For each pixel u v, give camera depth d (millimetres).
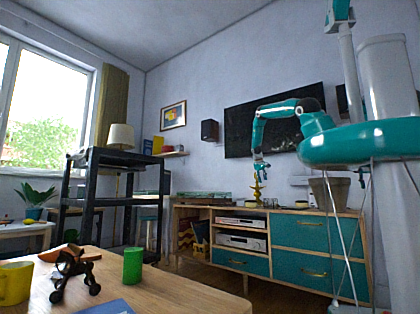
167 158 2846
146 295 618
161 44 2849
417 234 574
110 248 1998
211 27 2550
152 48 2929
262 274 1430
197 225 1973
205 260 1754
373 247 590
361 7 1685
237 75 2341
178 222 2048
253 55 2251
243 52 2340
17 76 2268
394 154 577
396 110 657
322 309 1329
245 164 2107
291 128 1809
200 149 2506
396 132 566
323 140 698
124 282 690
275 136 1886
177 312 531
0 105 2096
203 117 2557
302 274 1283
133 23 2492
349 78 939
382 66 692
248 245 1543
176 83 2980
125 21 2463
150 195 2378
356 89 918
